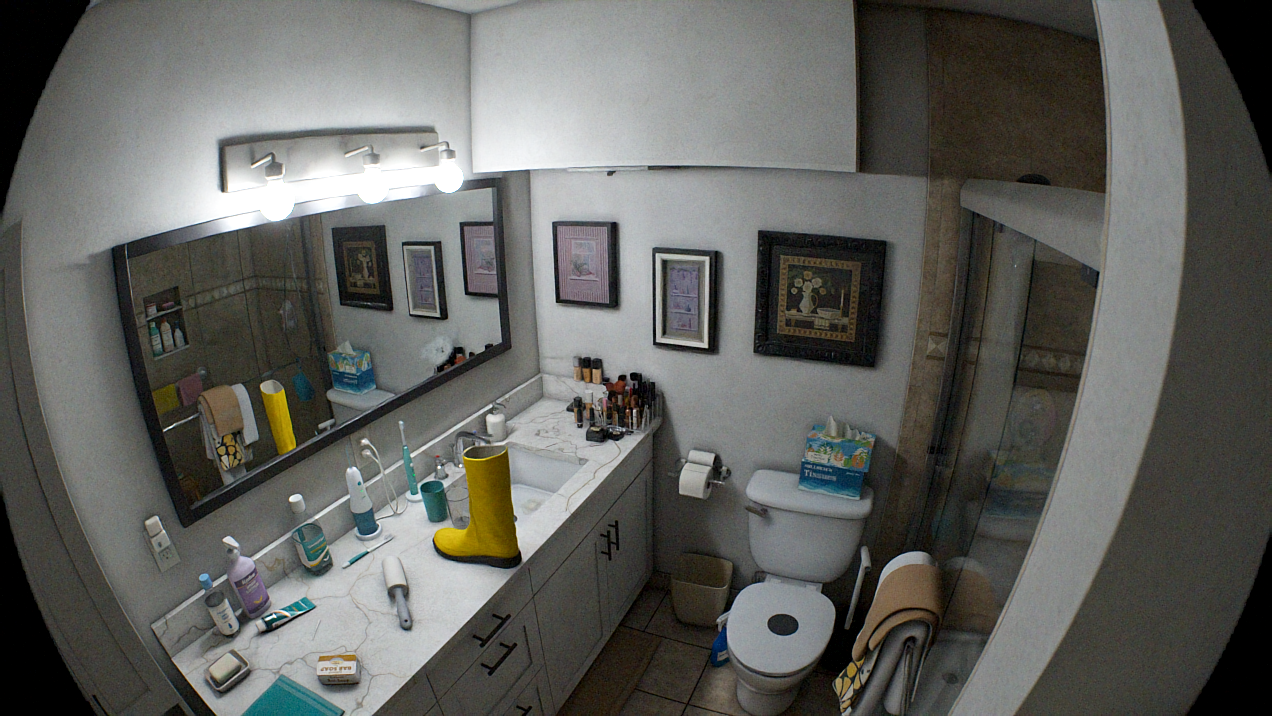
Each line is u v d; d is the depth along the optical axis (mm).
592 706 1857
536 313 2339
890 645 1104
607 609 2057
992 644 392
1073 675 255
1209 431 185
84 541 466
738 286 1967
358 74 1304
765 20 1334
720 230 1930
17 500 312
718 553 2349
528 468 2048
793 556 1975
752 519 2014
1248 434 166
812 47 1312
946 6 1342
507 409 2188
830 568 1934
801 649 1625
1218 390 178
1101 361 288
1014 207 888
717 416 2153
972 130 1477
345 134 1317
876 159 1646
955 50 1412
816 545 1922
